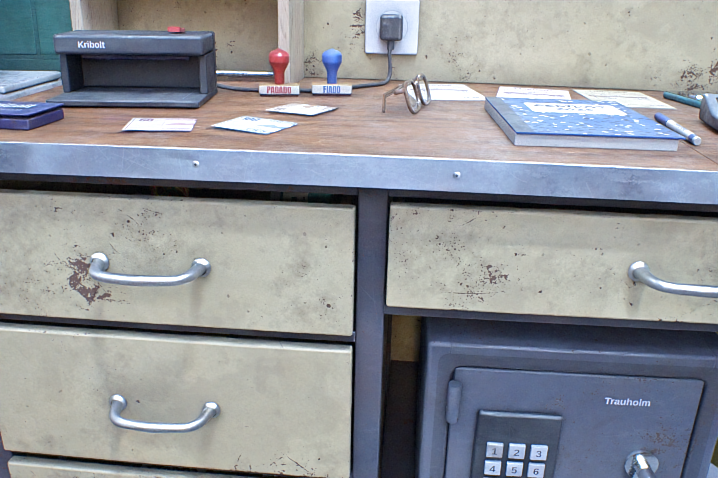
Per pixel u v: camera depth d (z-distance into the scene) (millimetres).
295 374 735
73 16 979
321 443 765
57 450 802
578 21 1046
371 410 763
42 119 716
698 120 840
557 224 651
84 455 801
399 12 1054
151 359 744
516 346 760
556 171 616
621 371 757
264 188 679
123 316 728
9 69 1182
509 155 636
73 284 719
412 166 626
